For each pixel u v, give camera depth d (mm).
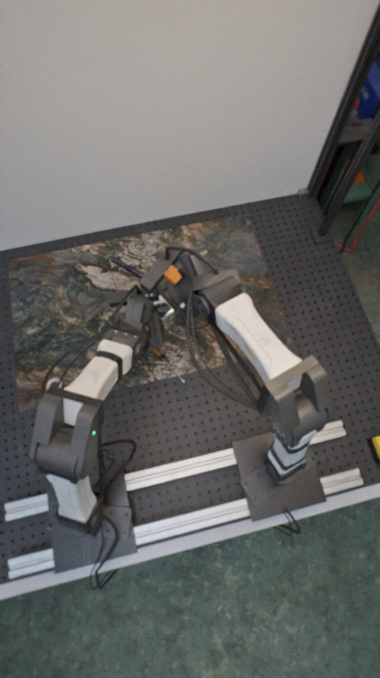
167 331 1103
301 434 580
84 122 863
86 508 727
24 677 1444
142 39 733
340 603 1537
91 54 736
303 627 1507
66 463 569
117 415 1018
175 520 894
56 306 1128
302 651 1480
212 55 792
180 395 1039
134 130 913
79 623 1505
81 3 659
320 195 1669
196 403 1032
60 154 925
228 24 745
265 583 1559
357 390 1048
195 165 1062
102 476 721
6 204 1029
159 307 1036
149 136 939
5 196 1003
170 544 914
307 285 1161
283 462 742
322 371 545
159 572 1570
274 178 1188
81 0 655
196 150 1014
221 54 795
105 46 729
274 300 1141
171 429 1007
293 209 1260
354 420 1019
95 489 910
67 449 574
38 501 905
